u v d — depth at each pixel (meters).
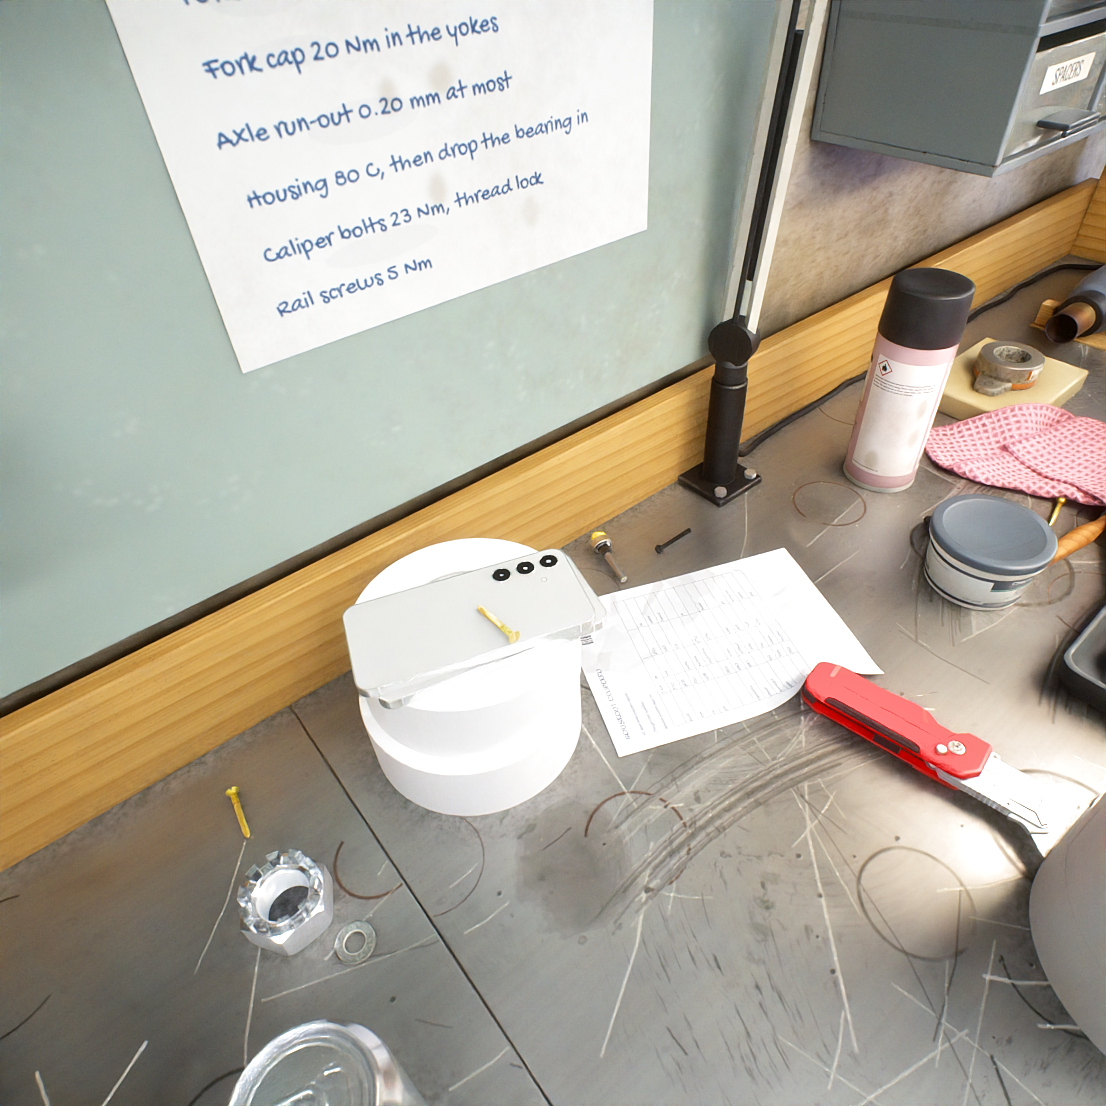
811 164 0.680
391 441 0.491
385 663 0.436
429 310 0.460
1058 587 0.614
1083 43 0.595
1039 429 0.754
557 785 0.500
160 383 0.381
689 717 0.534
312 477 0.467
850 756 0.507
